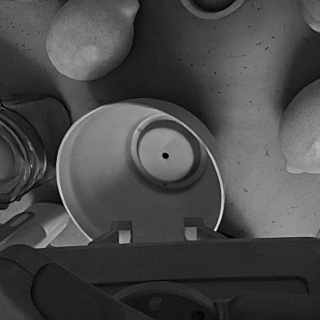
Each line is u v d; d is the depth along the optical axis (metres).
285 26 0.370
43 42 0.448
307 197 0.422
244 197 0.444
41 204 0.508
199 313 0.178
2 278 0.101
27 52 0.459
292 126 0.339
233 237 0.439
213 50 0.396
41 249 0.230
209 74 0.405
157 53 0.414
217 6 0.339
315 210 0.425
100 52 0.360
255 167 0.427
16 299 0.099
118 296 0.173
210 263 0.209
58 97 0.468
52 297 0.106
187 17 0.392
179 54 0.407
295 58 0.377
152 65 0.420
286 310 0.163
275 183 0.427
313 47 0.369
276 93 0.393
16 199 0.433
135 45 0.417
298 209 0.430
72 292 0.113
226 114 0.415
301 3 0.326
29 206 0.544
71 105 0.467
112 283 0.198
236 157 0.429
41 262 0.114
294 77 0.383
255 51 0.385
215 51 0.395
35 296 0.103
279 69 0.384
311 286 0.189
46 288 0.106
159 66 0.418
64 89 0.462
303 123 0.330
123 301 0.170
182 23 0.395
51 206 0.503
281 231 0.446
